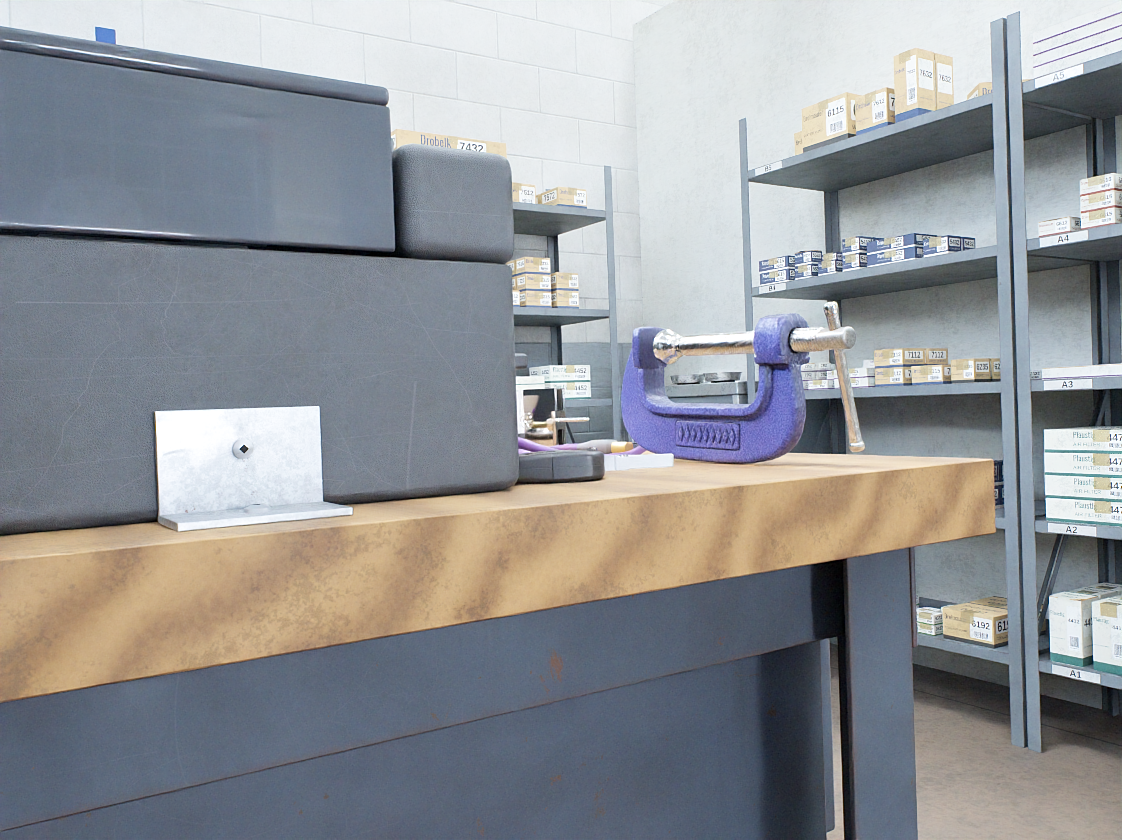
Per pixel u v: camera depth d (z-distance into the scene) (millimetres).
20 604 267
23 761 313
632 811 496
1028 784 2267
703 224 4145
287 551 307
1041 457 2902
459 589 340
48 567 270
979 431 3073
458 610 340
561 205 3761
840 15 3479
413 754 430
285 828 399
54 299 324
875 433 3418
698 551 400
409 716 386
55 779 318
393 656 383
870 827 500
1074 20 2333
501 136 4120
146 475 339
